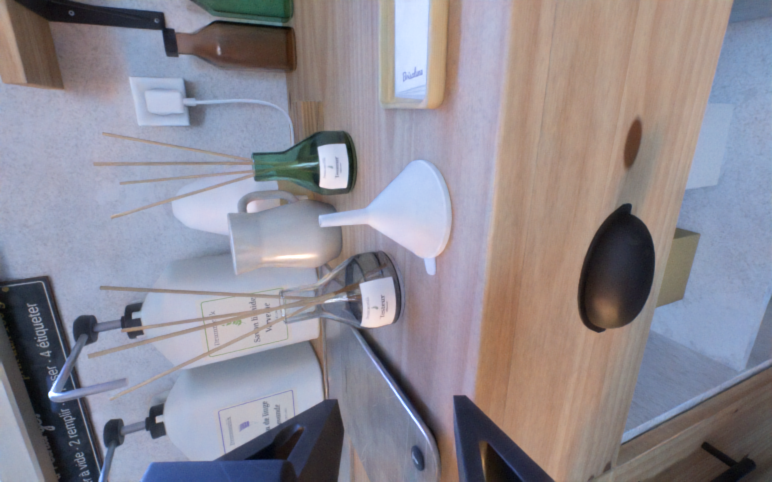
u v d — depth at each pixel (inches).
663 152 10.68
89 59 21.11
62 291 23.69
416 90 9.96
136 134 22.99
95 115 21.92
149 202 24.30
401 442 12.87
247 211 20.98
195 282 21.49
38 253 22.64
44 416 24.97
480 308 9.09
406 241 10.30
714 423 18.39
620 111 9.48
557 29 7.98
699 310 21.63
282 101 25.90
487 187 8.30
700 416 17.93
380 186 13.52
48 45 19.47
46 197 22.04
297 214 17.50
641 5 8.77
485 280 8.81
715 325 21.01
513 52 7.32
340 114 16.42
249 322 22.67
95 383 26.02
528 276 9.79
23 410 23.45
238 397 24.03
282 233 17.07
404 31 10.06
